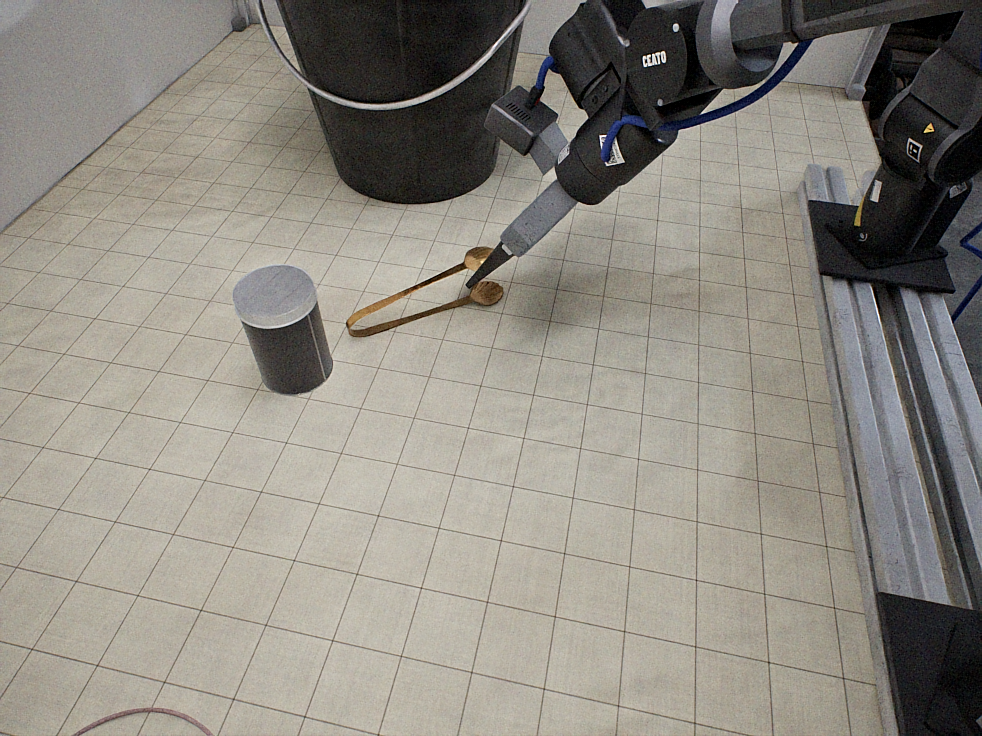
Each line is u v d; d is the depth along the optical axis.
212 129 0.914
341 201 0.808
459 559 0.504
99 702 0.434
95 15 0.838
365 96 0.686
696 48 0.380
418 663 0.454
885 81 2.320
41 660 0.450
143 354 0.637
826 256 0.681
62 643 0.458
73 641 0.459
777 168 0.875
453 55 0.658
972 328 1.878
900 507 0.503
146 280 0.707
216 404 0.598
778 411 0.605
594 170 0.492
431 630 0.469
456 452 0.569
